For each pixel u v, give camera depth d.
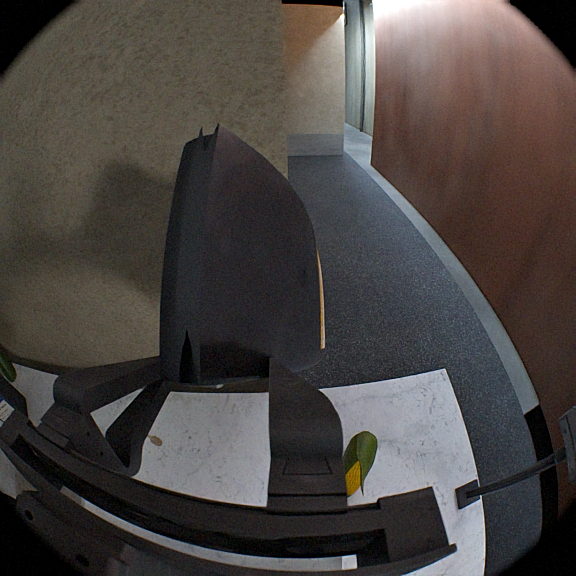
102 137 0.260
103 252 0.388
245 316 0.124
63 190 0.295
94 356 0.604
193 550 0.282
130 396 0.558
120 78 0.208
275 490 0.050
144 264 0.417
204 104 0.262
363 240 2.507
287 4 2.518
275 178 0.167
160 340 0.114
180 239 0.121
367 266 2.215
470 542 0.229
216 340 0.107
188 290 0.105
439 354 1.537
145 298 0.469
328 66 3.494
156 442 0.456
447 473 0.394
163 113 0.260
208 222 0.112
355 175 3.886
